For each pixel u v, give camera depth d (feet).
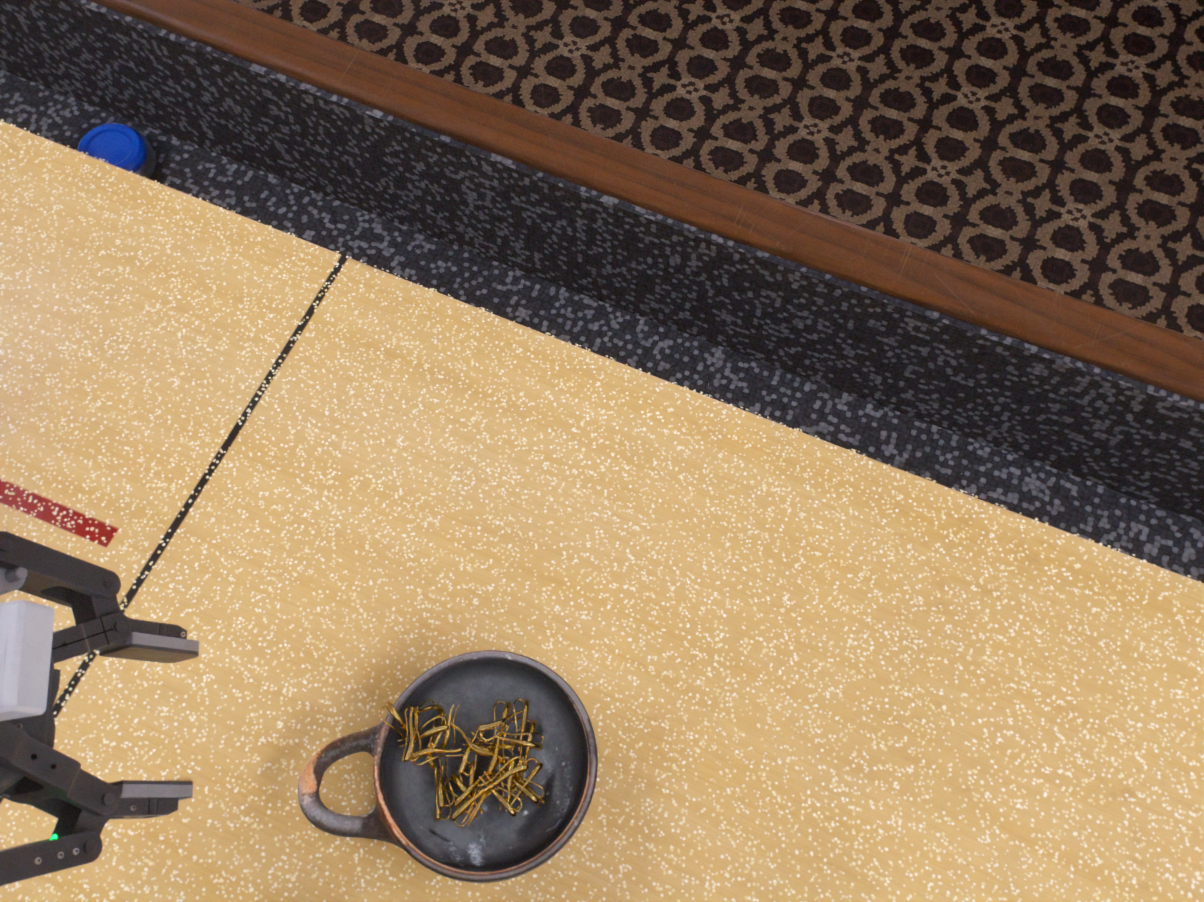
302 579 2.491
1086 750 2.352
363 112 2.826
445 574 2.495
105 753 2.348
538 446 2.617
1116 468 2.811
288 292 2.777
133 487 2.576
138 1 2.913
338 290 2.780
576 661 2.419
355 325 2.742
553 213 2.852
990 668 2.415
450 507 2.557
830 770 2.332
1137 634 2.447
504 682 2.333
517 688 2.332
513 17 6.284
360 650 2.429
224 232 2.844
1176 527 2.858
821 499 2.566
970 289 2.589
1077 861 2.270
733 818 2.294
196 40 2.904
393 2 6.321
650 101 6.063
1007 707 2.385
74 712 2.381
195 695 2.393
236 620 2.455
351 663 2.418
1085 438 2.757
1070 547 2.523
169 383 2.679
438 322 2.746
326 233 3.198
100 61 3.140
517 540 2.526
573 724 2.285
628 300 3.052
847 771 2.333
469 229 3.079
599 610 2.463
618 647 2.431
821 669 2.414
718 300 2.879
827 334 2.813
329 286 2.783
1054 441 2.817
